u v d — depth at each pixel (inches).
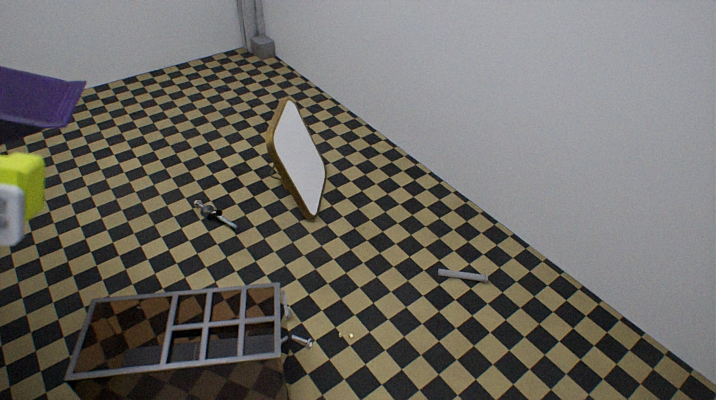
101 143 28.00
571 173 19.30
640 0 14.55
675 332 18.29
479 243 22.99
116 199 24.35
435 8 21.72
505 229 23.79
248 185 25.60
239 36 38.07
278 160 20.65
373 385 17.33
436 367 17.96
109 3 30.68
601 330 19.47
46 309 19.19
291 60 35.93
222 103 31.95
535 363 18.23
